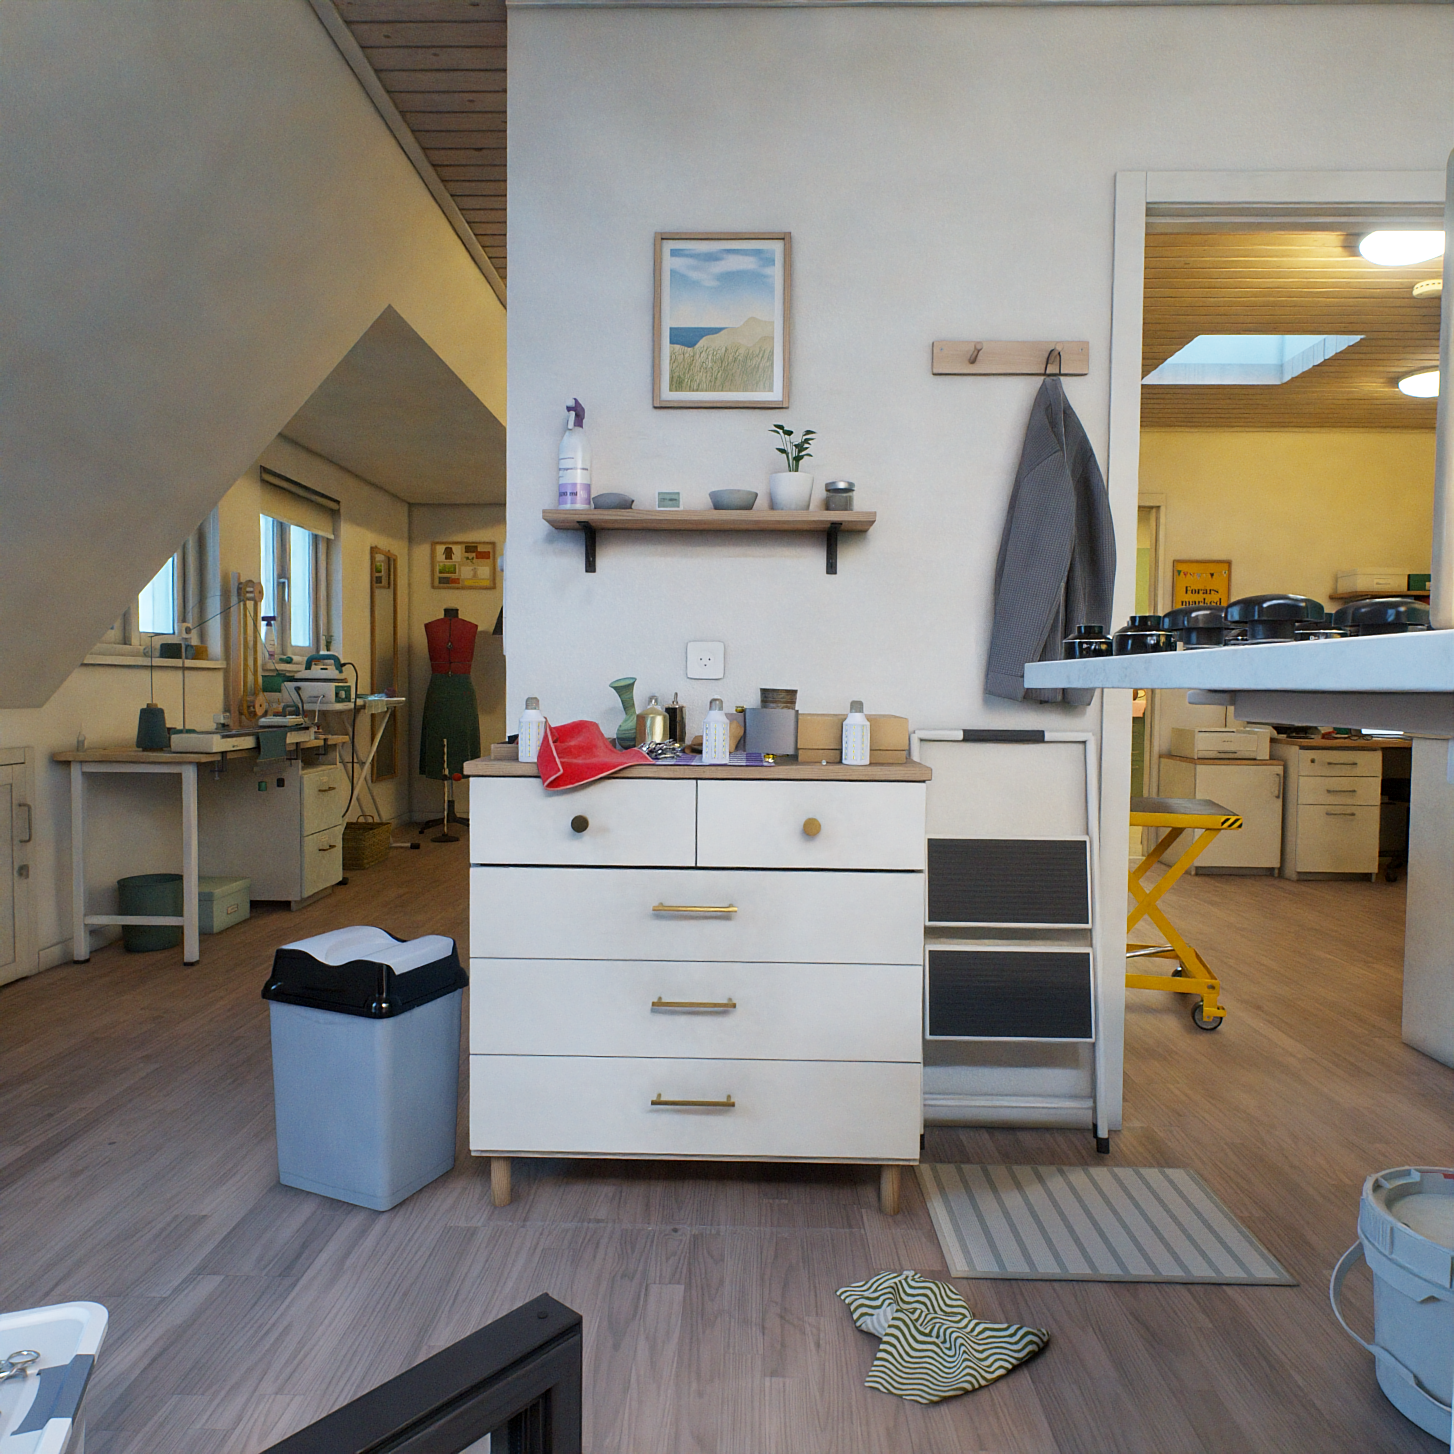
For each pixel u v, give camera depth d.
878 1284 1.698
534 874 1.872
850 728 1.882
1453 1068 2.704
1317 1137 2.284
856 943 1.863
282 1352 1.517
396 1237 1.834
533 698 1.884
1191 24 2.224
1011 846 2.233
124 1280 1.695
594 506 2.224
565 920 1.874
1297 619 0.696
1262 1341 1.566
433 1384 0.619
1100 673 0.828
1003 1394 1.442
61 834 3.586
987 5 2.228
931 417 2.270
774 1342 1.552
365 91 2.602
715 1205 1.959
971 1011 2.194
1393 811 5.942
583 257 2.273
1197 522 5.902
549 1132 1.891
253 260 2.721
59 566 2.999
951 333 2.262
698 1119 1.883
